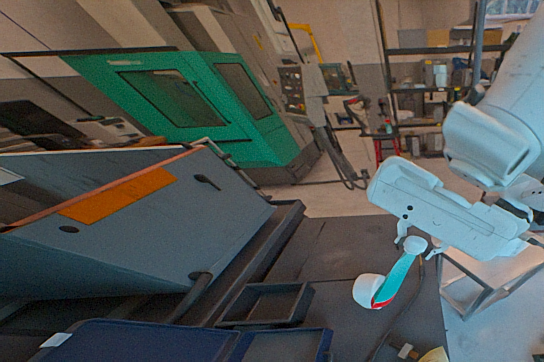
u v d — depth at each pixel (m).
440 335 0.590
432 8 4.072
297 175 2.870
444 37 2.459
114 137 1.812
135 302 0.662
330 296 0.701
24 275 0.475
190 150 0.652
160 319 0.626
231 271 0.765
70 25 1.858
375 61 2.564
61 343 0.311
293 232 1.049
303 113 1.746
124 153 0.701
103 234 0.442
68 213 0.399
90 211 0.426
